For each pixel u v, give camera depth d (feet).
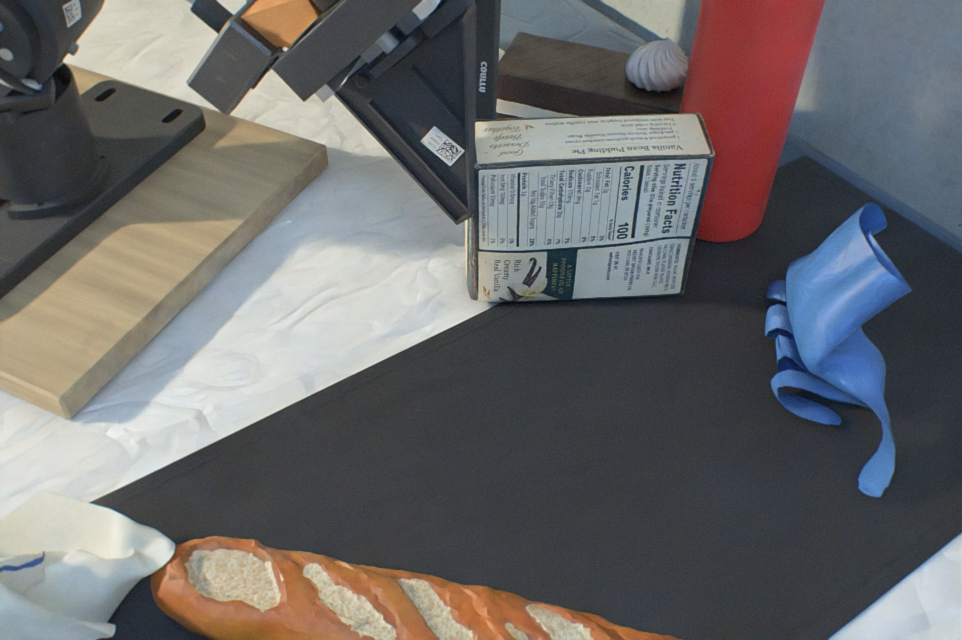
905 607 1.242
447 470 1.375
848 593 1.251
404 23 1.252
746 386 1.498
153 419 1.431
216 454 1.386
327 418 1.436
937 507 1.347
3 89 1.420
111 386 1.474
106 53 2.149
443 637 1.107
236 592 1.159
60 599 1.152
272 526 1.304
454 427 1.429
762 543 1.302
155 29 2.228
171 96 1.942
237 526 1.303
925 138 1.895
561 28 2.273
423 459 1.387
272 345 1.541
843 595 1.249
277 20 1.357
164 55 2.149
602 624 1.135
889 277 1.310
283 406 1.454
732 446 1.415
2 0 1.327
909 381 1.512
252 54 1.367
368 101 1.369
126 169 1.716
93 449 1.391
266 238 1.723
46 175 1.586
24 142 1.533
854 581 1.264
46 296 1.535
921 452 1.415
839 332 1.362
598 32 2.264
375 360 1.523
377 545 1.287
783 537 1.309
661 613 1.227
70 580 1.148
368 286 1.641
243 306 1.601
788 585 1.258
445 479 1.364
